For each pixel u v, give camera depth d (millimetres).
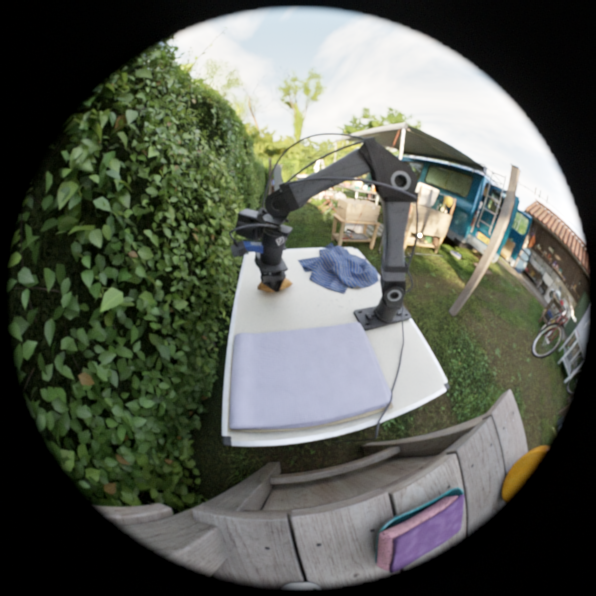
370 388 309
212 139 903
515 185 363
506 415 98
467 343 1122
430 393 298
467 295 1179
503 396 132
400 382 331
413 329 446
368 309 491
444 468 90
